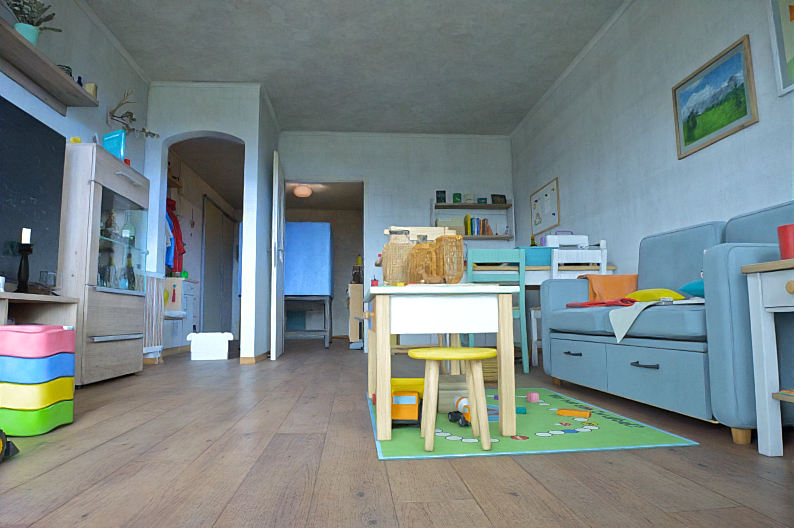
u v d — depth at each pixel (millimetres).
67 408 1786
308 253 6562
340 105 5156
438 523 925
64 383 1768
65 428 1740
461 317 1615
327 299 6541
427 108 5256
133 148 4248
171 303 5793
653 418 1827
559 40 3950
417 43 3991
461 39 3936
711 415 1517
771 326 1321
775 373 1308
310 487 1134
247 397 2462
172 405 2231
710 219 2665
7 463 1297
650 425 1713
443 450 1422
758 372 1329
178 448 1479
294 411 2082
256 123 4609
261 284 4768
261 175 4767
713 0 2601
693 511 946
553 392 2475
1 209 2171
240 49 4036
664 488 1082
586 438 1528
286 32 3807
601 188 3872
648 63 3219
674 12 2936
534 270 3631
